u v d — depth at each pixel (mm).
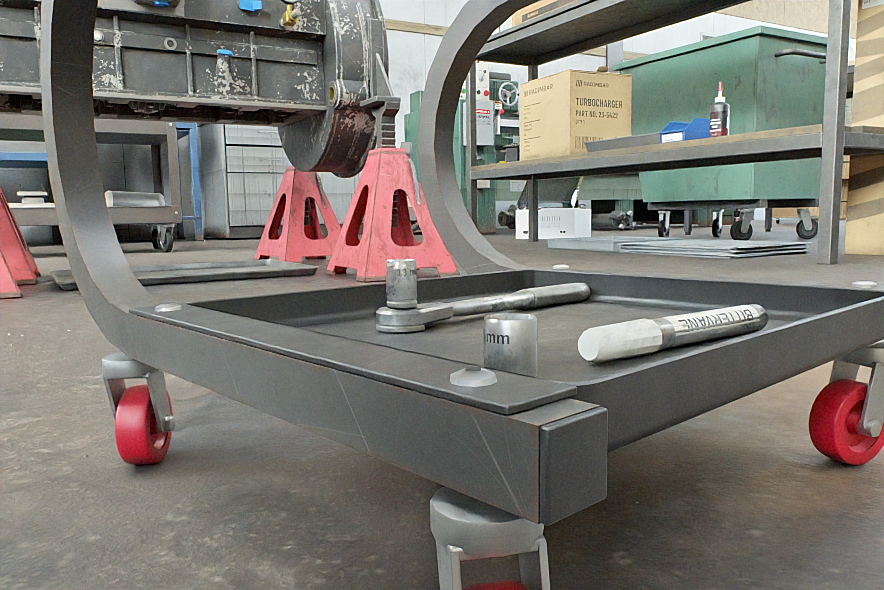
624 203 5348
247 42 1693
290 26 1712
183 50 1613
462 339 392
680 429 494
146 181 5037
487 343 275
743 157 2492
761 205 3047
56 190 466
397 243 1903
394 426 213
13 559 322
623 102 2887
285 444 477
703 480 401
